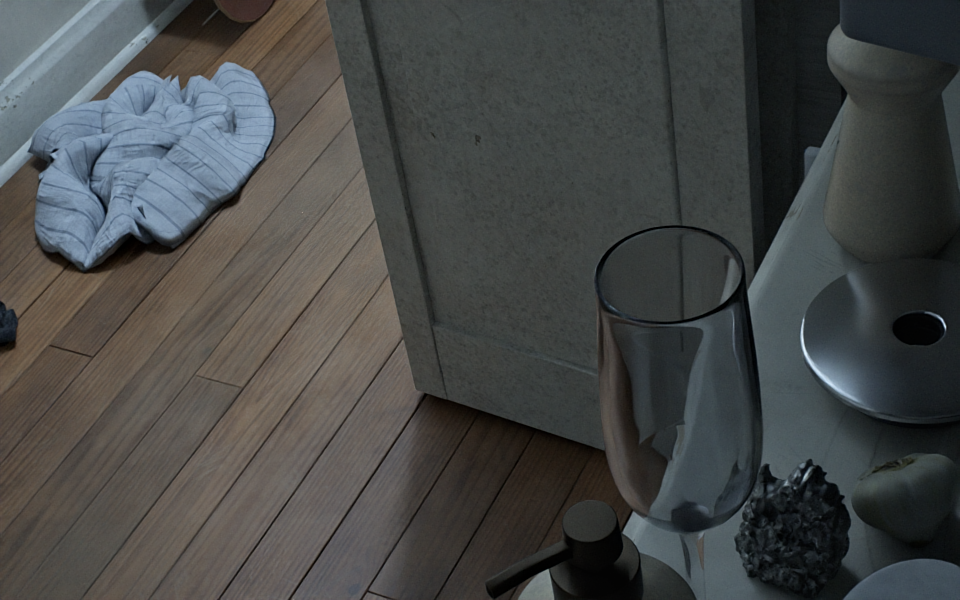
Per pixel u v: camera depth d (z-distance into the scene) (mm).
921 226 854
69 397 2269
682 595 576
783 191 1771
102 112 2633
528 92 1712
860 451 783
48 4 2756
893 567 689
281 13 2971
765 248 1832
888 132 827
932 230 857
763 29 1646
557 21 1628
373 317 2302
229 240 2485
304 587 1952
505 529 1975
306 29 2916
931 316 808
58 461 2176
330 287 2366
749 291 893
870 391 777
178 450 2159
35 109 2746
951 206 860
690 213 1707
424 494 2037
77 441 2200
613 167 1716
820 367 795
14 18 2689
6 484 2158
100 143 2578
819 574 712
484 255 1917
